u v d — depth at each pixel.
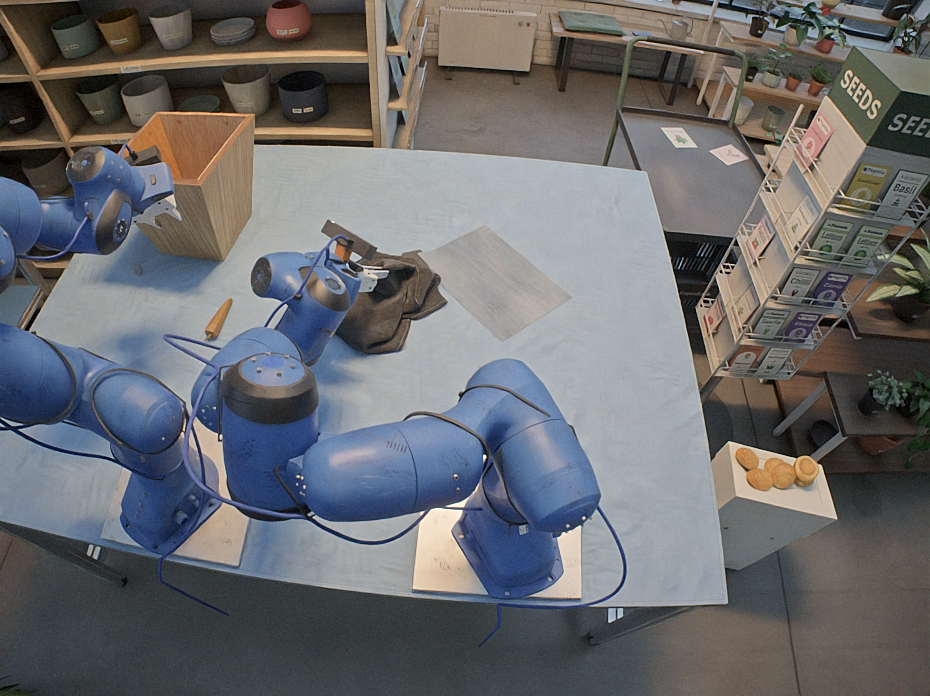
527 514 0.670
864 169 0.969
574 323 1.302
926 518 1.826
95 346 1.214
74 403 0.616
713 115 3.412
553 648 1.591
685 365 1.240
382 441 0.595
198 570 1.688
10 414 0.538
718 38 3.202
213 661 1.511
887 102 0.862
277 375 0.572
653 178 1.955
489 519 0.872
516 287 1.361
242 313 1.288
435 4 3.495
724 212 1.862
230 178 1.263
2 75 1.539
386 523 1.005
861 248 1.137
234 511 0.989
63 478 1.009
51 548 1.257
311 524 0.996
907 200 1.007
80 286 1.327
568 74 3.757
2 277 0.471
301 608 1.641
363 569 0.950
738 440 2.049
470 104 3.422
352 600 1.668
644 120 2.207
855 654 1.533
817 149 1.085
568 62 3.408
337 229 1.082
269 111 1.848
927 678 1.484
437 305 1.310
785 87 3.050
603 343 1.270
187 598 1.627
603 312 1.326
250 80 1.826
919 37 2.809
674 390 1.198
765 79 3.005
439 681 1.523
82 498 0.988
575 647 1.592
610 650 1.584
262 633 1.581
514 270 1.395
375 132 1.743
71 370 0.600
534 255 1.432
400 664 1.551
